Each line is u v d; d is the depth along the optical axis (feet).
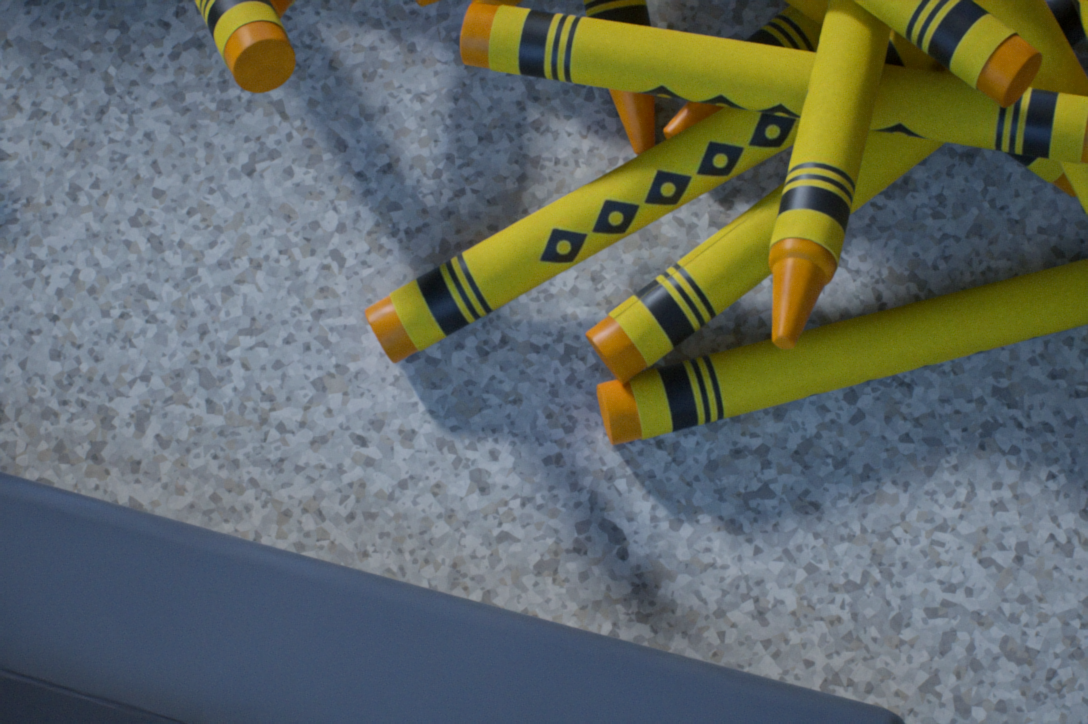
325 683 1.087
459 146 1.213
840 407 1.171
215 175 1.209
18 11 1.238
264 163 1.211
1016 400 1.172
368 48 1.230
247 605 1.098
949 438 1.166
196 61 1.228
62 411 1.171
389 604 1.098
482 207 1.203
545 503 1.157
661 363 1.178
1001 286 1.163
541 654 1.091
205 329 1.184
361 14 1.236
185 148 1.214
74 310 1.187
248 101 1.221
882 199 1.204
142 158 1.212
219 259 1.195
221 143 1.214
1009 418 1.169
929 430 1.167
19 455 1.165
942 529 1.152
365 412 1.171
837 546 1.150
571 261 1.156
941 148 1.212
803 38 1.201
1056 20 1.145
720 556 1.149
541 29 1.136
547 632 1.095
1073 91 1.120
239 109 1.220
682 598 1.142
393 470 1.162
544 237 1.150
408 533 1.152
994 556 1.148
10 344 1.182
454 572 1.147
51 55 1.230
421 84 1.224
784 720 1.081
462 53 1.147
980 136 1.104
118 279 1.192
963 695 1.128
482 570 1.147
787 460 1.163
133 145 1.214
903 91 1.106
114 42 1.232
